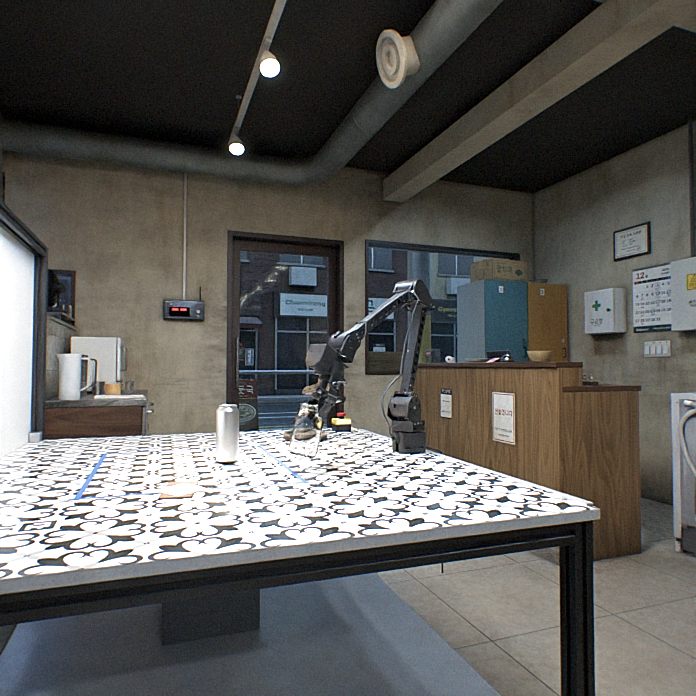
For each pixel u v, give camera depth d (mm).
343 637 1520
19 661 1395
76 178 3831
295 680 1312
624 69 3076
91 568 738
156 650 1450
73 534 884
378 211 4681
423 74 2626
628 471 2847
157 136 3984
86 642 1491
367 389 4590
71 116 3665
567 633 1059
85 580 735
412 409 1691
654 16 2222
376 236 4666
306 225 4440
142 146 3750
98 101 3456
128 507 1052
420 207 4832
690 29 2586
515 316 4602
